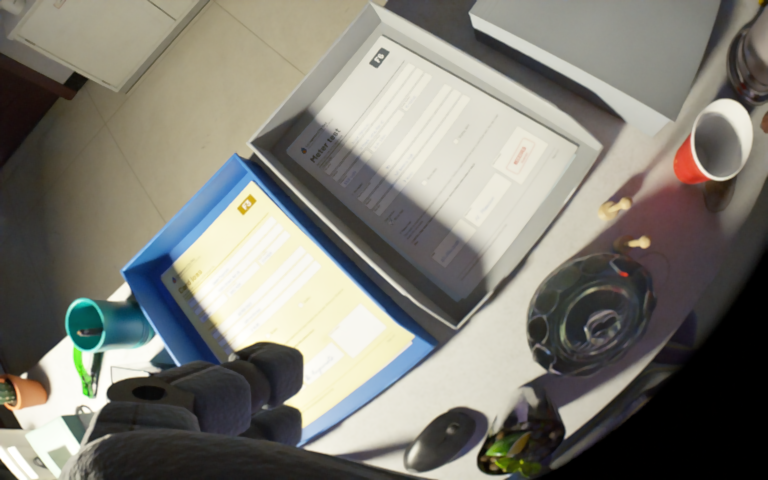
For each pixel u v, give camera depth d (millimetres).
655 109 331
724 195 282
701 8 341
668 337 230
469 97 505
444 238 435
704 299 570
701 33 331
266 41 1811
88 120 2095
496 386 316
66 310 1558
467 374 340
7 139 2218
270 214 550
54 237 1806
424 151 500
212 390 65
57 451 334
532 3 456
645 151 370
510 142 453
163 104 1906
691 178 294
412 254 442
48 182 2012
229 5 2021
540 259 376
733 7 366
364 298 438
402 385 364
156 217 1616
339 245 494
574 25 418
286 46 1750
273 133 587
